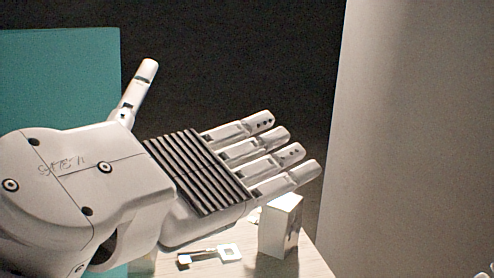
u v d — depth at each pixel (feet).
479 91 4.412
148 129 10.110
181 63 12.116
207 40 13.056
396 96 4.875
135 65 11.958
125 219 1.391
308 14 14.555
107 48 1.874
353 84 5.341
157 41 12.902
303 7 14.911
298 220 2.769
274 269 2.719
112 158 1.433
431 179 4.871
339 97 5.694
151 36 13.096
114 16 13.908
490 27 4.206
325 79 11.863
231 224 1.821
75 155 1.389
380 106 5.040
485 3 4.164
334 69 12.236
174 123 10.298
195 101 10.926
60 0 14.597
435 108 4.654
